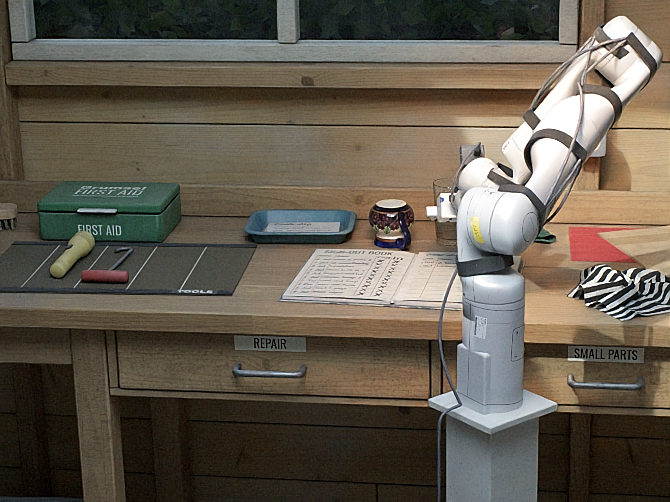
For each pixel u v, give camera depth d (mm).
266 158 3307
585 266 2894
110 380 2815
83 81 3237
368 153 3271
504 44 3135
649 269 2816
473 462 2301
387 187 3194
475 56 3143
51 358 2824
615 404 2683
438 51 3151
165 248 3049
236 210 3248
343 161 3284
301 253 3008
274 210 3193
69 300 2775
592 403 2689
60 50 3265
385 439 3473
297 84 3173
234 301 2750
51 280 2875
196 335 2757
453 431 2324
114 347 2793
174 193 3173
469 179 2546
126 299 2773
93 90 3314
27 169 3393
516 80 3106
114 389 2820
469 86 3123
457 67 3118
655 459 3395
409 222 3018
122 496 2929
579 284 2790
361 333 2668
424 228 3150
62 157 3373
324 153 3285
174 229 3182
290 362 2747
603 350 2655
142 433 3556
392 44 3164
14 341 2824
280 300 2743
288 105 3263
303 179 3309
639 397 2673
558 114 2305
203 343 2760
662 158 3184
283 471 3535
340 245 3052
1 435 3611
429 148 3248
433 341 2701
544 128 2288
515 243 2174
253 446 3526
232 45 3209
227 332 2703
